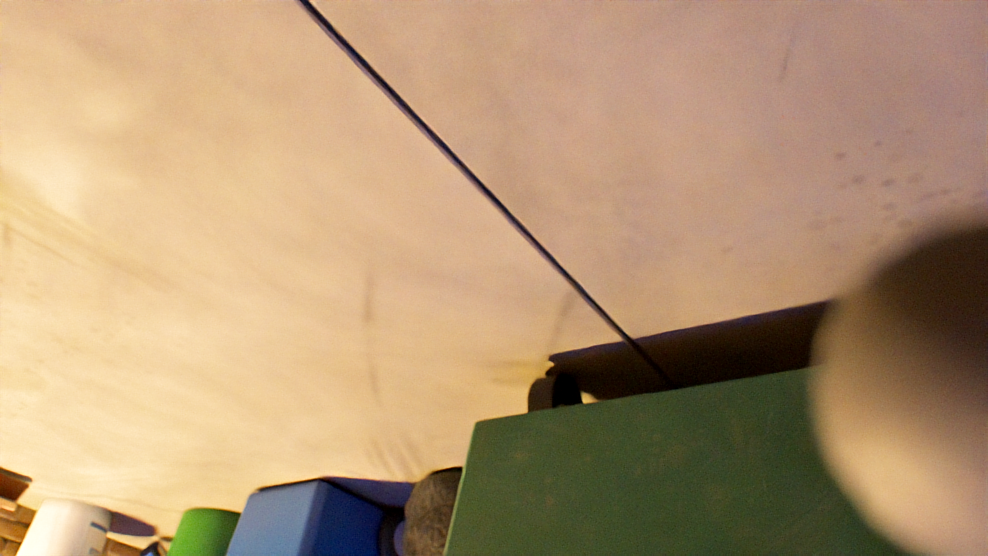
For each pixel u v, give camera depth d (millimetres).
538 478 1660
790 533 1334
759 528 1365
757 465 1427
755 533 1364
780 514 1359
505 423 1786
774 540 1341
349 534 2693
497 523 1653
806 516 1335
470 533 1675
